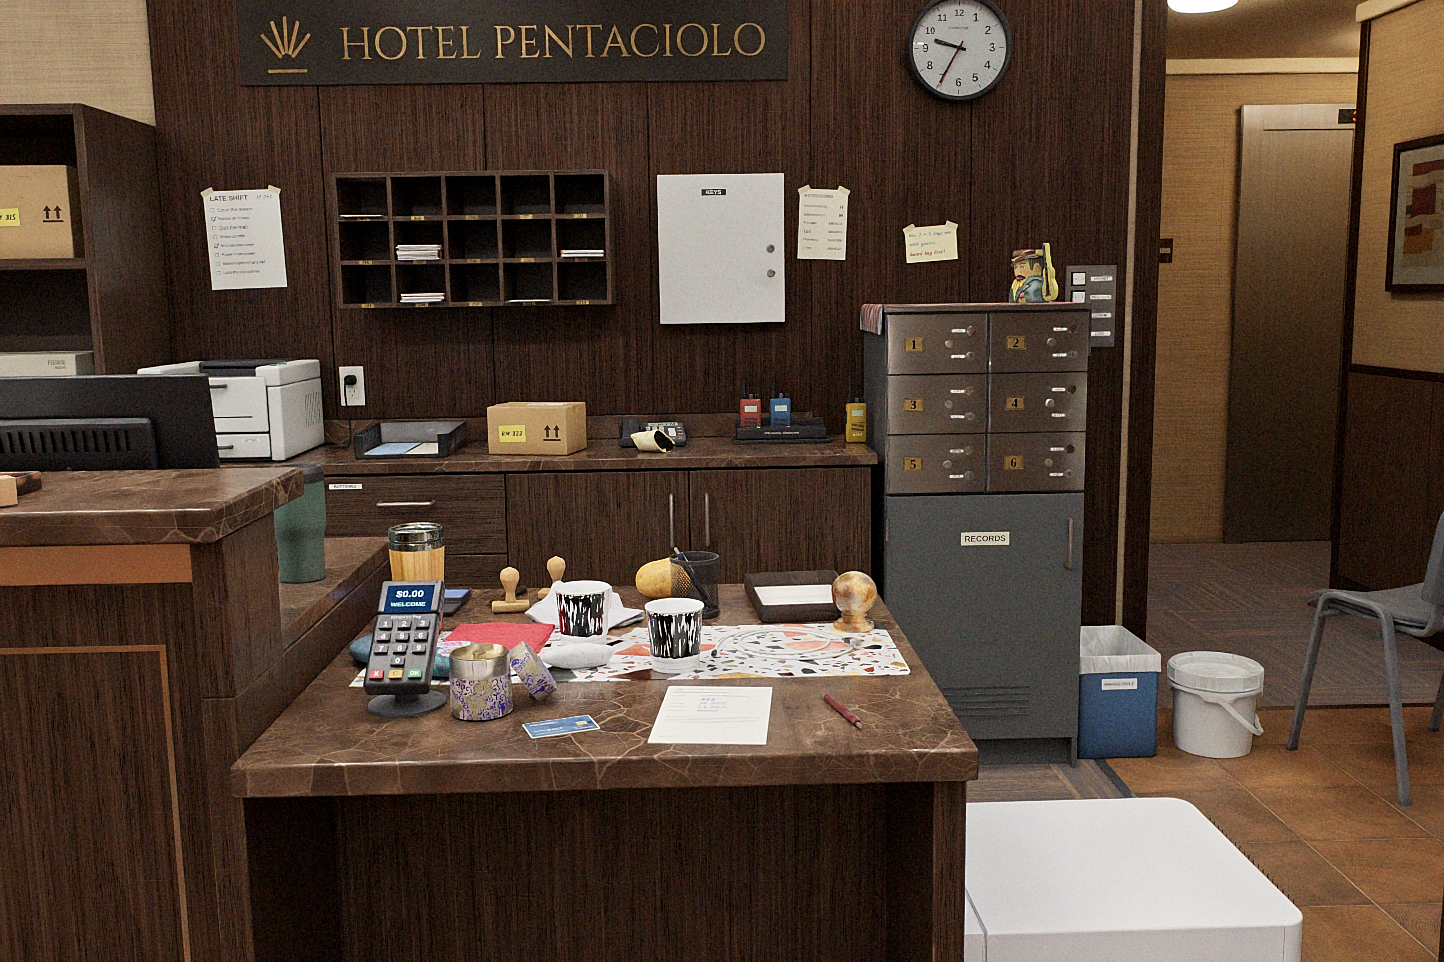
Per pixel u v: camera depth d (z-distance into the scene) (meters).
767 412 3.790
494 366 3.766
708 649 1.890
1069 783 3.423
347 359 3.732
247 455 3.344
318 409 3.669
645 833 1.882
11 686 1.505
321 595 1.845
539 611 2.060
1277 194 6.312
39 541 1.400
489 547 3.365
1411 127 4.734
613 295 3.558
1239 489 6.507
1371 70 5.001
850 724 1.557
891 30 3.636
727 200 3.609
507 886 1.889
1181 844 1.998
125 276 3.427
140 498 1.480
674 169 3.677
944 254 3.731
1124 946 1.742
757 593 2.213
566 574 3.381
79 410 1.763
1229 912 1.779
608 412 3.775
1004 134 3.686
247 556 1.526
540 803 1.872
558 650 1.787
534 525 3.360
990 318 3.324
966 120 3.678
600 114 3.649
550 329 3.735
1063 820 2.094
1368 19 4.976
